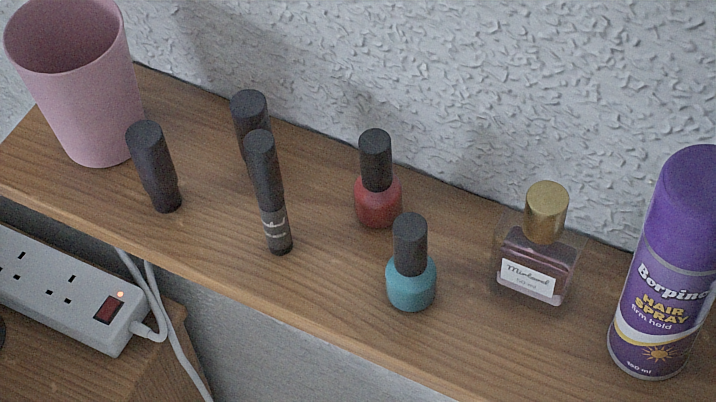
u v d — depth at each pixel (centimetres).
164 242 67.1
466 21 56.1
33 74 61.8
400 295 61.4
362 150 61.0
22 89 89.4
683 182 47.6
